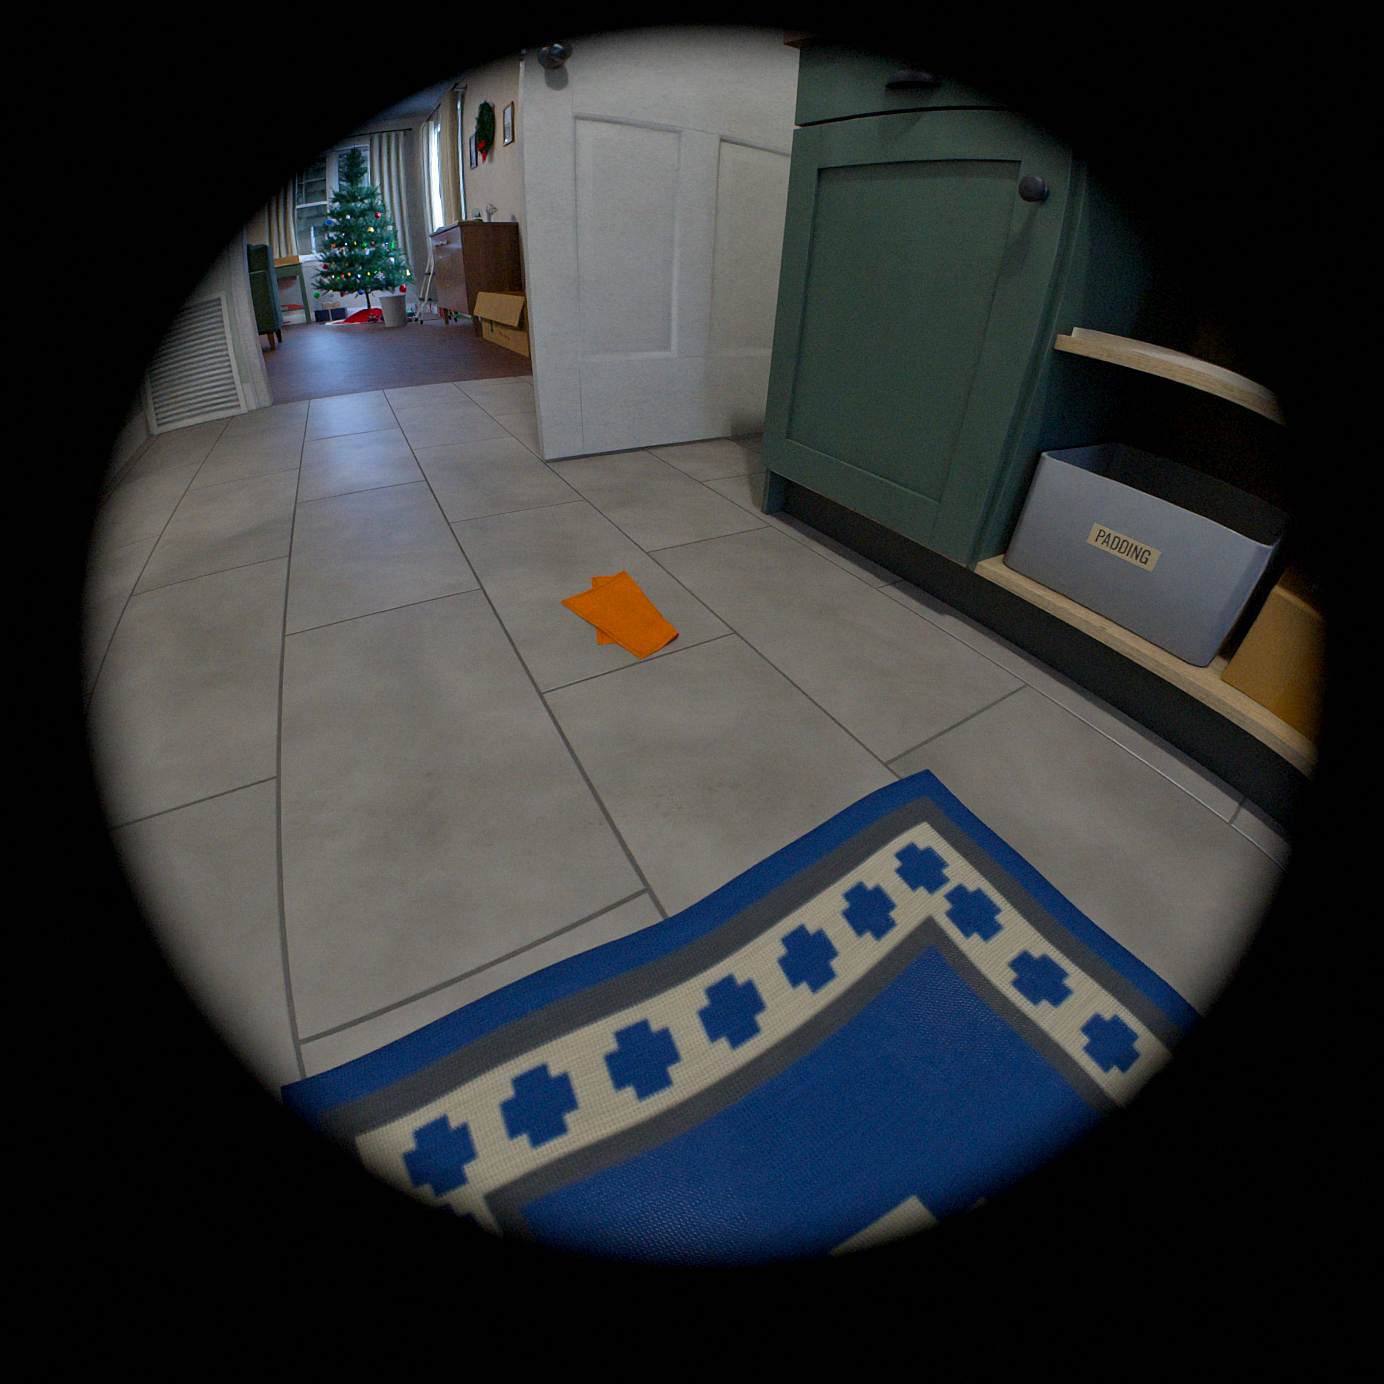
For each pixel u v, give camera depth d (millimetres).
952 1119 330
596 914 456
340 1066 331
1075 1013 387
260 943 400
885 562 1016
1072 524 686
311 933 415
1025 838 537
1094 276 594
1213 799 580
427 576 909
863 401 878
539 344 1252
